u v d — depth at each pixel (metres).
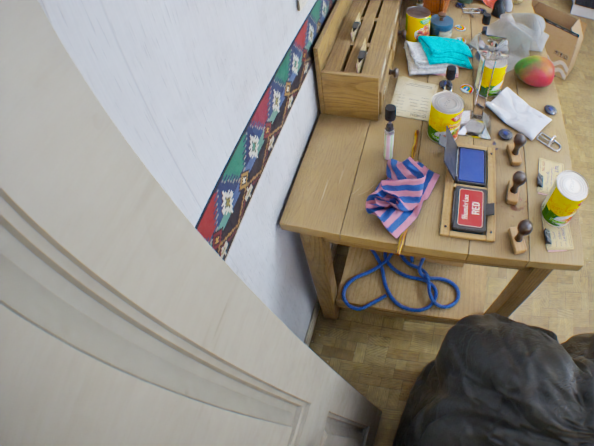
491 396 0.580
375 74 0.927
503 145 0.928
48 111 0.153
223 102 0.544
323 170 0.915
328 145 0.965
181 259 0.251
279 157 0.805
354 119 1.018
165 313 0.231
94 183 0.182
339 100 0.988
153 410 0.208
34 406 0.123
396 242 0.780
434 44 1.134
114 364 0.188
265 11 0.631
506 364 0.555
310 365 0.488
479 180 0.849
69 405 0.145
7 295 0.129
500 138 0.943
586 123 1.957
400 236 0.783
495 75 0.992
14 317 0.127
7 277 0.134
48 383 0.136
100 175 0.186
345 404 0.676
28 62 0.139
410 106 1.035
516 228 0.755
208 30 0.474
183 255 0.253
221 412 0.286
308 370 0.481
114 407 0.176
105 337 0.192
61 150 0.161
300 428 0.465
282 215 0.840
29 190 0.142
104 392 0.172
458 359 0.721
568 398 0.416
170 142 0.432
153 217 0.226
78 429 0.145
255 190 0.703
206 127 0.508
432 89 1.074
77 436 0.143
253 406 0.357
